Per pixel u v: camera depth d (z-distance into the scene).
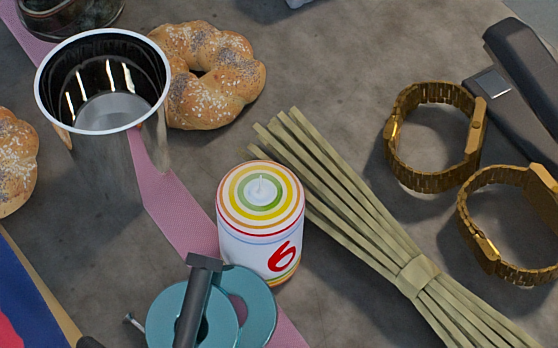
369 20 0.671
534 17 1.870
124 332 0.537
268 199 0.499
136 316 0.542
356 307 0.546
